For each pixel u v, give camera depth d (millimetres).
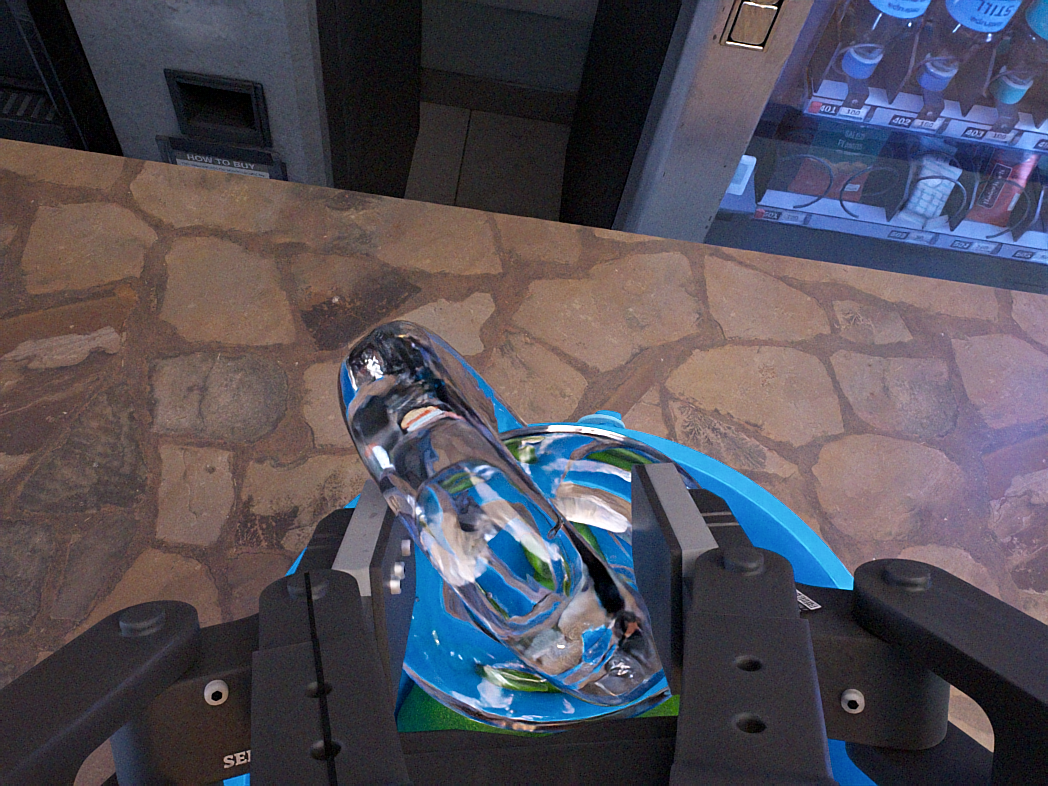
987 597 103
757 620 91
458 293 686
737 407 666
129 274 659
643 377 669
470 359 659
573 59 1872
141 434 599
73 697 92
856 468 653
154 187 701
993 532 641
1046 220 1147
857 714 107
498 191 1896
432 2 1784
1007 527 644
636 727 86
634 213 845
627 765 80
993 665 90
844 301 729
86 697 92
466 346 664
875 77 976
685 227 841
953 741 109
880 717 107
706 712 77
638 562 153
